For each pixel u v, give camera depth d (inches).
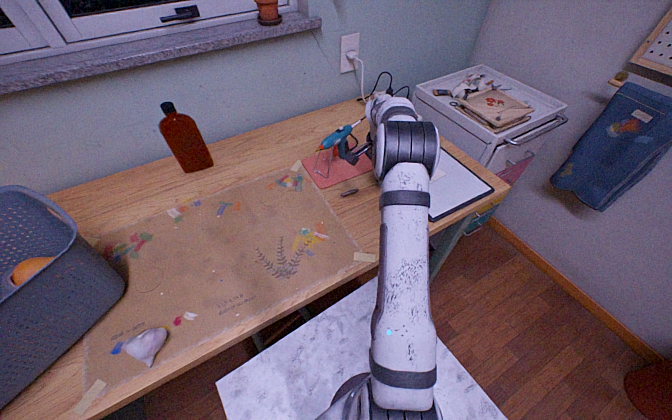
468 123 36.90
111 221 28.89
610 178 38.14
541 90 44.34
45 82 24.64
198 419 42.04
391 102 14.42
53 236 23.81
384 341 10.38
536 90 41.32
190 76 31.07
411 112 13.54
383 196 11.71
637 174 35.91
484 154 36.66
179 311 22.88
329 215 29.13
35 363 19.82
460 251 60.15
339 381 22.37
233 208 29.85
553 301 53.05
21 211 21.63
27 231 22.47
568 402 43.01
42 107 26.56
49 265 16.62
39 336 17.98
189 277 24.80
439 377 22.49
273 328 50.33
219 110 35.31
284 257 26.01
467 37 48.49
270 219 28.86
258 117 38.73
